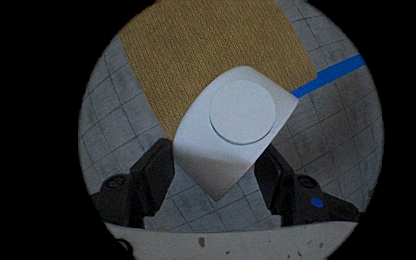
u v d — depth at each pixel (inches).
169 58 9.05
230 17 8.92
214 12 8.81
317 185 2.23
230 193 10.54
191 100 9.46
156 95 9.30
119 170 9.90
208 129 2.95
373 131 10.65
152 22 8.64
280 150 10.35
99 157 9.69
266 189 3.15
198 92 9.43
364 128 10.55
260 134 2.66
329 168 10.76
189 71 9.23
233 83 2.93
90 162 9.69
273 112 2.77
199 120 3.00
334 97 10.10
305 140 10.36
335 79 9.93
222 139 2.88
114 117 9.43
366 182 11.22
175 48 8.99
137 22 8.53
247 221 10.90
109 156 9.74
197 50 9.09
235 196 10.59
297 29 9.36
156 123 9.66
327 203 2.10
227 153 2.87
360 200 11.43
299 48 9.40
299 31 9.39
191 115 3.05
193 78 9.30
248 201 10.69
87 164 9.69
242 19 8.97
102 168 9.81
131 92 9.31
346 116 10.33
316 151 10.52
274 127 2.81
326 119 10.27
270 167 2.95
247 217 10.86
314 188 2.16
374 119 10.53
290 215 2.44
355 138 10.60
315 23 9.34
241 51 9.25
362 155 10.84
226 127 2.70
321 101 10.08
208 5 8.72
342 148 10.62
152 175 2.56
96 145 9.57
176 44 8.96
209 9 8.76
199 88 9.40
